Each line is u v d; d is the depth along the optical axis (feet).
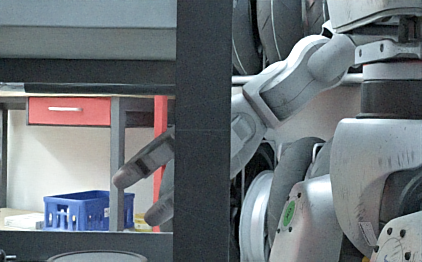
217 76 1.278
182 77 1.278
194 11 1.277
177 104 1.279
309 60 2.394
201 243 1.281
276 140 10.537
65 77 3.744
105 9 1.291
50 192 12.923
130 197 11.179
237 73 9.472
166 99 9.640
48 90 3.982
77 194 11.287
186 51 1.278
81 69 3.743
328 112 10.108
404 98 1.704
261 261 8.827
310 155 8.660
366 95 1.797
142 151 2.494
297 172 8.431
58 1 1.291
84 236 3.751
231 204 9.594
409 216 1.438
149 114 10.359
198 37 1.277
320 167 8.212
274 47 8.491
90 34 2.564
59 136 12.809
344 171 1.788
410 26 1.793
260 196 8.977
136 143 11.899
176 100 1.279
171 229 9.175
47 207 10.589
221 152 1.279
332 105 10.077
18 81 3.745
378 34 2.021
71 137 12.658
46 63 3.743
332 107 10.077
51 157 12.911
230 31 1.279
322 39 2.400
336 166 1.855
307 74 2.412
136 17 1.291
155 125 9.610
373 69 1.776
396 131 1.616
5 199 13.338
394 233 1.438
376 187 1.645
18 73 3.745
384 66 1.743
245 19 8.653
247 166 10.177
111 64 3.742
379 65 1.756
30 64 3.744
